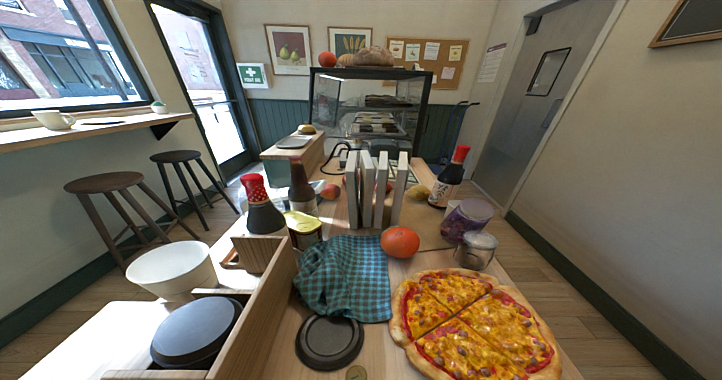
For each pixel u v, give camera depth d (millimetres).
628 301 1120
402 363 299
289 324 343
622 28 1195
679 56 971
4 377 898
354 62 1052
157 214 1733
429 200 678
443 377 273
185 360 209
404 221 607
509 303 377
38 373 222
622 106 1181
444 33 2533
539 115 1836
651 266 1037
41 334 1050
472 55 2664
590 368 987
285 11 2412
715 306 846
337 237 519
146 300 1228
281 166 726
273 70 2740
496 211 2236
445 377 273
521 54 2083
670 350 956
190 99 1993
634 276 1100
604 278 1235
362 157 532
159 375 188
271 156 704
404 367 295
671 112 990
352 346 304
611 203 1215
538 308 1252
